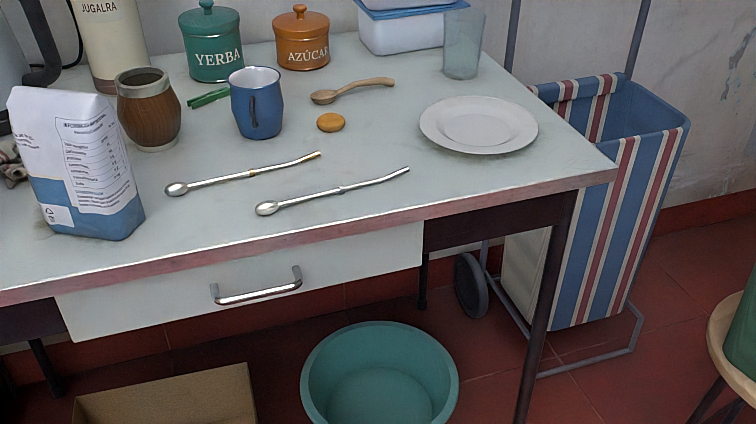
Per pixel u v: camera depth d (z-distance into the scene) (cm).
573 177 83.7
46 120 64.7
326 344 145.5
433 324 165.9
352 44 119.0
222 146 89.8
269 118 88.6
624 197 126.2
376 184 82.0
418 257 85.1
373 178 83.1
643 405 145.6
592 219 127.2
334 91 100.7
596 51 147.1
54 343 146.7
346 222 76.1
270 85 86.1
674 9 147.2
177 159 87.1
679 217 192.2
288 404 146.3
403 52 115.4
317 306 166.3
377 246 81.7
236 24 103.0
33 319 74.2
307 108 98.8
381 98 101.4
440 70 109.7
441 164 85.8
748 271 181.6
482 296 157.1
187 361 156.5
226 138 91.5
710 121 172.3
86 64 113.8
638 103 135.4
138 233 74.2
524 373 113.8
